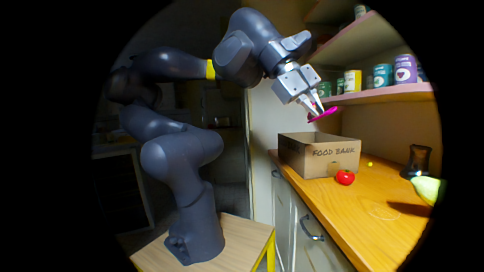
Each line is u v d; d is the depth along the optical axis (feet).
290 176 1.894
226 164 8.209
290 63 1.070
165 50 1.256
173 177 1.098
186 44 9.240
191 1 5.196
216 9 6.069
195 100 15.059
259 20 1.014
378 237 0.847
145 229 4.473
